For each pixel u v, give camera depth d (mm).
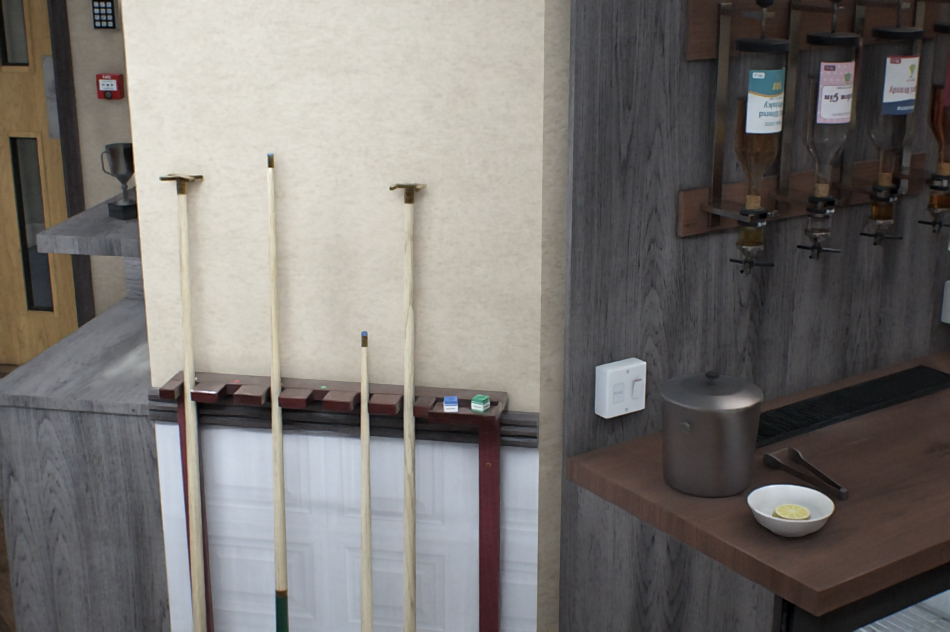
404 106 2199
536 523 2379
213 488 2479
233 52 2225
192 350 2337
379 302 2309
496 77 2157
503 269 2250
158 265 2365
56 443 2656
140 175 2321
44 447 2664
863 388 2610
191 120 2274
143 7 2231
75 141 5017
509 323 2277
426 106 2192
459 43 2152
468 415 2214
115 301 5207
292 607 2524
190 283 2313
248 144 2268
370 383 2352
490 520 2349
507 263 2246
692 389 2160
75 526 2705
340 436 2399
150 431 2608
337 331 2340
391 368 2342
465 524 2405
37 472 2684
